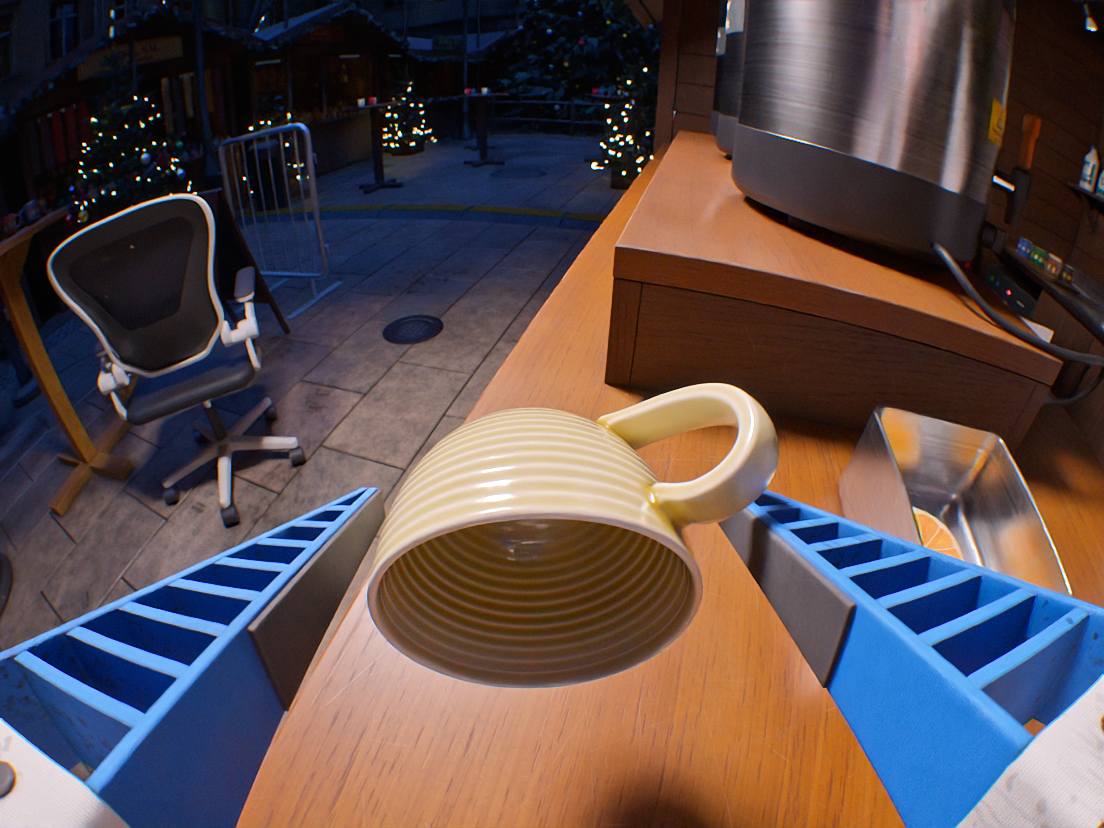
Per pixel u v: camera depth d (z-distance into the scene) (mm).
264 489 1456
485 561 125
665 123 1729
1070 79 824
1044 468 261
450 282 2821
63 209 943
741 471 71
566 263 3100
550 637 115
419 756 141
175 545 1212
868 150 256
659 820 123
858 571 54
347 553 77
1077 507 222
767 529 73
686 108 1673
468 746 146
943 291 273
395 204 4317
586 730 154
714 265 263
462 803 128
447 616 109
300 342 2250
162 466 1488
